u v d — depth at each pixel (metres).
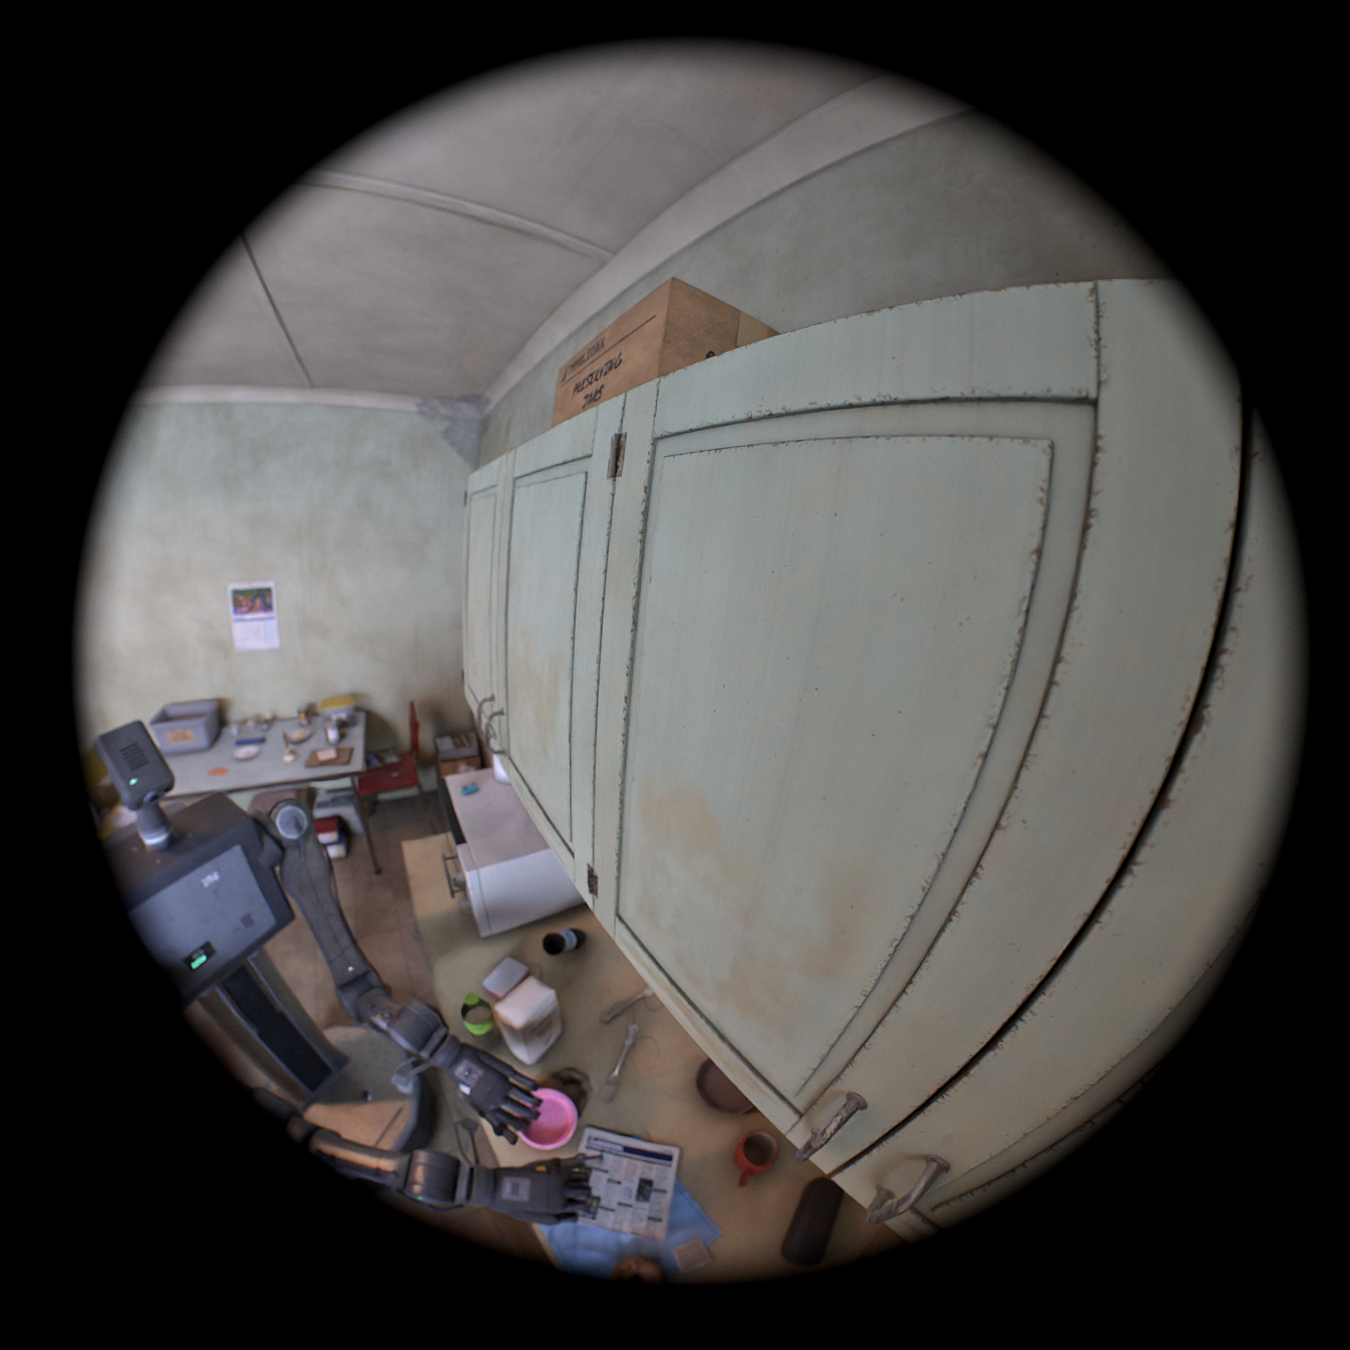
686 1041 0.758
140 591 1.248
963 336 0.147
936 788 0.187
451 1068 0.459
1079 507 0.129
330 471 1.858
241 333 0.864
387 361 1.434
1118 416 0.105
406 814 2.500
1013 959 0.148
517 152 0.465
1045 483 0.136
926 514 0.181
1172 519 0.096
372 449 1.978
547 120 0.395
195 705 1.522
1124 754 0.117
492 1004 0.762
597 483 0.430
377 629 2.310
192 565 1.446
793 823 0.262
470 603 1.054
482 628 0.939
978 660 0.169
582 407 0.559
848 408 0.208
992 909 0.159
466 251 0.773
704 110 0.385
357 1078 0.786
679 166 0.526
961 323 0.146
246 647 1.768
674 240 0.733
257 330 0.886
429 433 2.166
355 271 0.749
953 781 0.180
